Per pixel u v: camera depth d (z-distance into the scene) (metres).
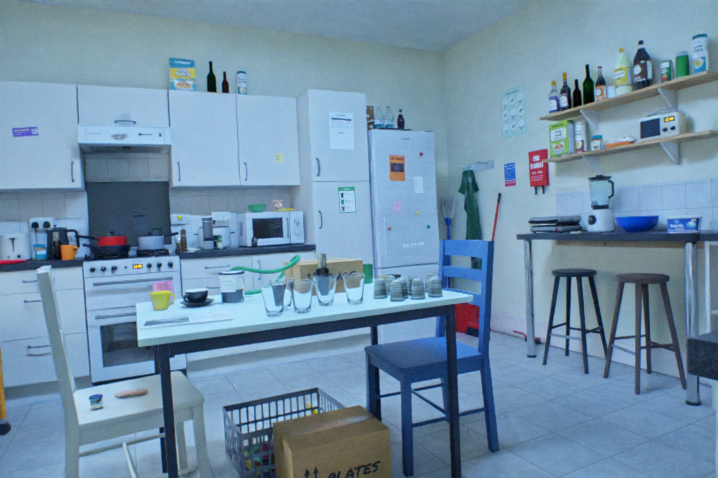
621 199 3.228
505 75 4.165
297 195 4.071
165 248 3.772
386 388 3.038
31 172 3.162
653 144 2.885
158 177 3.797
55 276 2.990
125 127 3.276
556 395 2.758
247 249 3.494
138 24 3.730
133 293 3.176
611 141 3.132
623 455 2.018
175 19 3.849
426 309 1.841
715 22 2.626
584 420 2.396
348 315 1.646
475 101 4.546
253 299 2.045
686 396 2.612
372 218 3.980
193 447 2.313
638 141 3.100
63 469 2.123
